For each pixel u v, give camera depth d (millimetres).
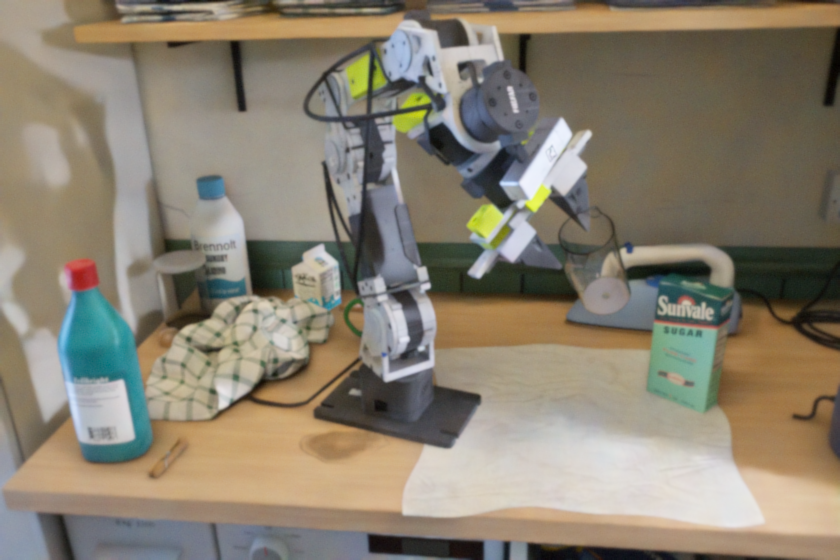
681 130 1264
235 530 969
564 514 839
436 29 739
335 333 1277
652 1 961
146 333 1364
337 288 1376
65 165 1105
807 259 1306
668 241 1341
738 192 1293
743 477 889
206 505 885
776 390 1066
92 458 949
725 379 1098
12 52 983
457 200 1359
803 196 1282
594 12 952
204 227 1292
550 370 1137
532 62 1250
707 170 1284
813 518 821
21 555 1071
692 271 1341
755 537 808
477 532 851
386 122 930
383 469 925
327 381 1128
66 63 1103
